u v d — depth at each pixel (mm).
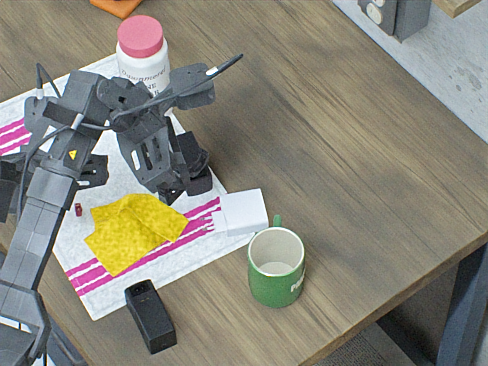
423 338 2670
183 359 1842
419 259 1929
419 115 2082
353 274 1916
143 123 1525
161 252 1940
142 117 1517
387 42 2151
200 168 1651
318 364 2605
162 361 1840
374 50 2160
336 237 1953
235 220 1935
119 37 1938
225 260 1933
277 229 1852
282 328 1867
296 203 1989
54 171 1446
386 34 2140
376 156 2037
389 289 1901
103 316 1883
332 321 1872
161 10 2219
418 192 1997
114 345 1856
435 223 1964
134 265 1928
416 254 1934
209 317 1879
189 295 1900
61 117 1455
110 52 2168
